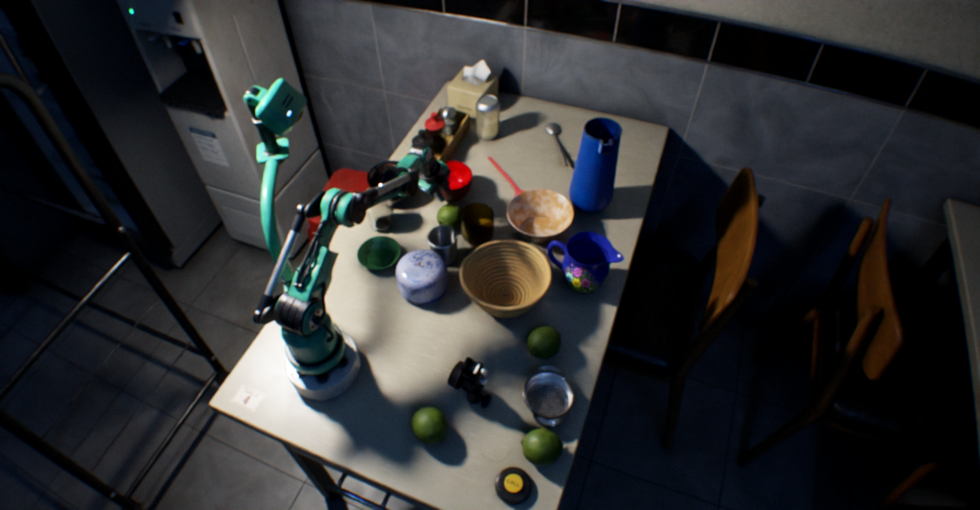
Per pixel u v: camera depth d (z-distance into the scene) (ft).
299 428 3.472
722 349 6.406
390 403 3.558
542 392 3.560
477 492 3.181
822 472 5.414
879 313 3.782
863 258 4.468
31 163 6.722
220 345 6.724
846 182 4.894
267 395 3.626
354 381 3.652
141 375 6.485
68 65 5.148
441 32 5.502
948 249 4.551
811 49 4.209
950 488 5.159
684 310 5.029
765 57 4.417
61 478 5.669
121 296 7.267
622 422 5.904
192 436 5.977
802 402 5.923
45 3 4.730
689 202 5.809
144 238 6.889
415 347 3.815
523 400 3.449
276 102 3.274
